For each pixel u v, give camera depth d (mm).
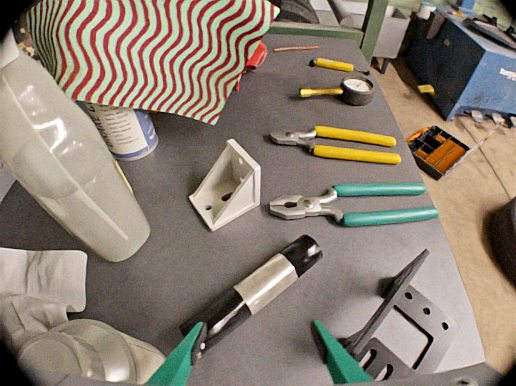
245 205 277
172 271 240
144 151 327
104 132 291
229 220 273
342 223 271
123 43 228
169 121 376
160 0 223
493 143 1800
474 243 1275
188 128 367
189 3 235
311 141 343
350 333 212
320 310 223
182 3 232
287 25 641
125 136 298
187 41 261
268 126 375
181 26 248
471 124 1930
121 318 212
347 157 331
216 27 260
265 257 252
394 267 249
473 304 1079
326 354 119
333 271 245
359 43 659
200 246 257
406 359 198
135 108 286
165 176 311
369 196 302
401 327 214
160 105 291
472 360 195
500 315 1041
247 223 275
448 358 197
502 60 1484
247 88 436
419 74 2266
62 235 257
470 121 1955
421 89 1936
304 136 350
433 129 1772
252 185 259
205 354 199
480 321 1030
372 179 319
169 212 280
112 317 212
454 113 1852
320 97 427
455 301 228
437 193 1477
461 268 1189
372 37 643
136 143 312
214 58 285
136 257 247
